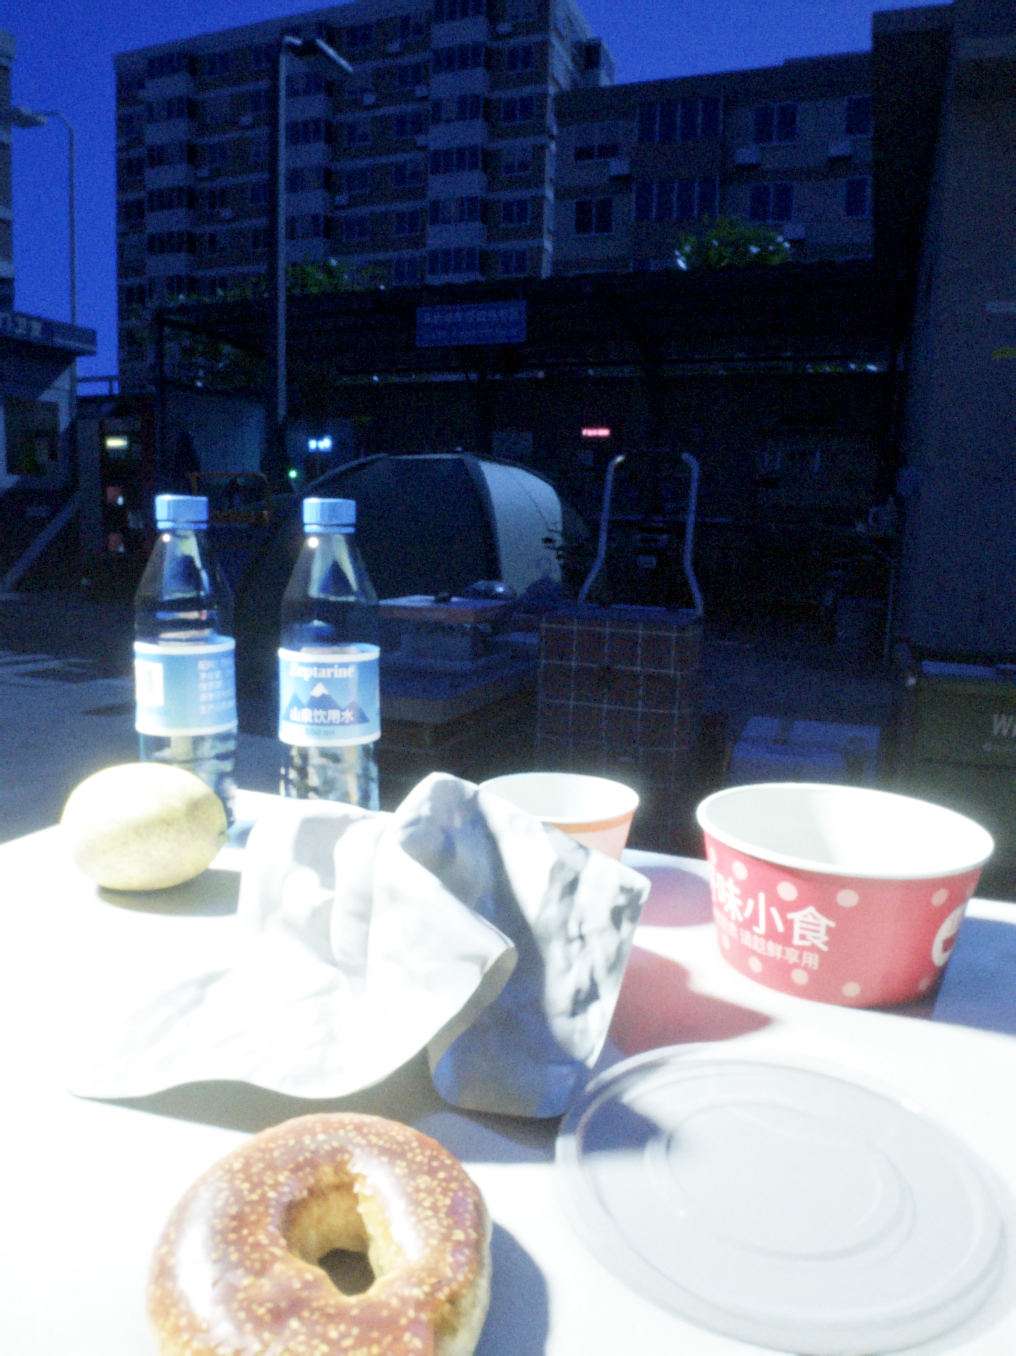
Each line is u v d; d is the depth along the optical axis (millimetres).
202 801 532
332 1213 267
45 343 8924
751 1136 335
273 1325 219
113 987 428
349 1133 284
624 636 1809
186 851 519
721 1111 350
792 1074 375
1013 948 495
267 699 4083
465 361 9637
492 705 2199
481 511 3984
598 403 9359
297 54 6206
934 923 420
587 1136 334
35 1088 348
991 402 3394
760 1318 254
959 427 3445
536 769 1942
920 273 5533
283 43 5912
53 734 3315
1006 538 3442
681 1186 308
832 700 4462
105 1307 250
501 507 4189
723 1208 298
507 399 9690
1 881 547
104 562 8464
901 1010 428
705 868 607
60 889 539
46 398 9292
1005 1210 296
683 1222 291
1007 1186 308
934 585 3556
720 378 8868
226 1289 227
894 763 1738
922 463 3728
